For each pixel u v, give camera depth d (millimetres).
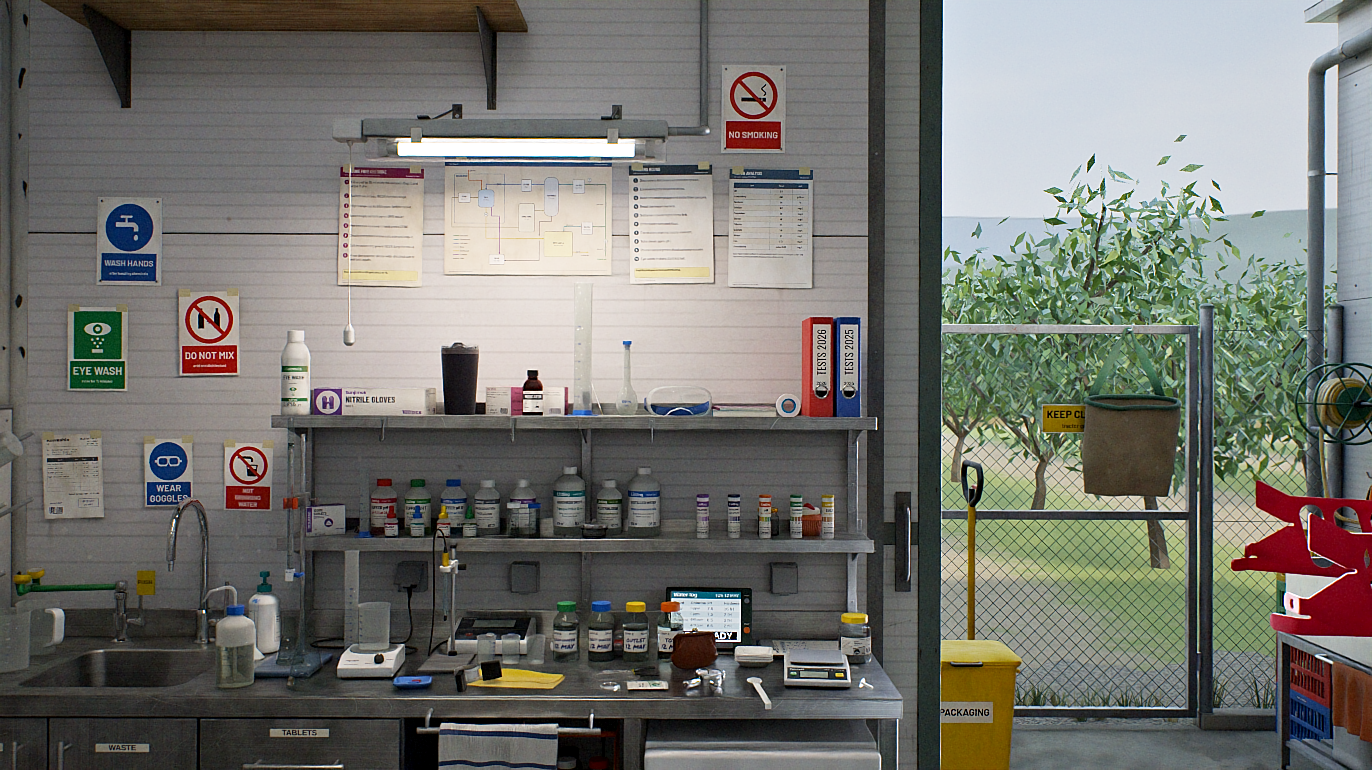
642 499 2869
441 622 2978
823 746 2461
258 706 2431
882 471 2996
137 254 2993
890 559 3104
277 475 2995
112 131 2997
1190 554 5300
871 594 2995
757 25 3001
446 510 2889
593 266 2993
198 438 2995
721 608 2869
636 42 3001
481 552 2996
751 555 2997
